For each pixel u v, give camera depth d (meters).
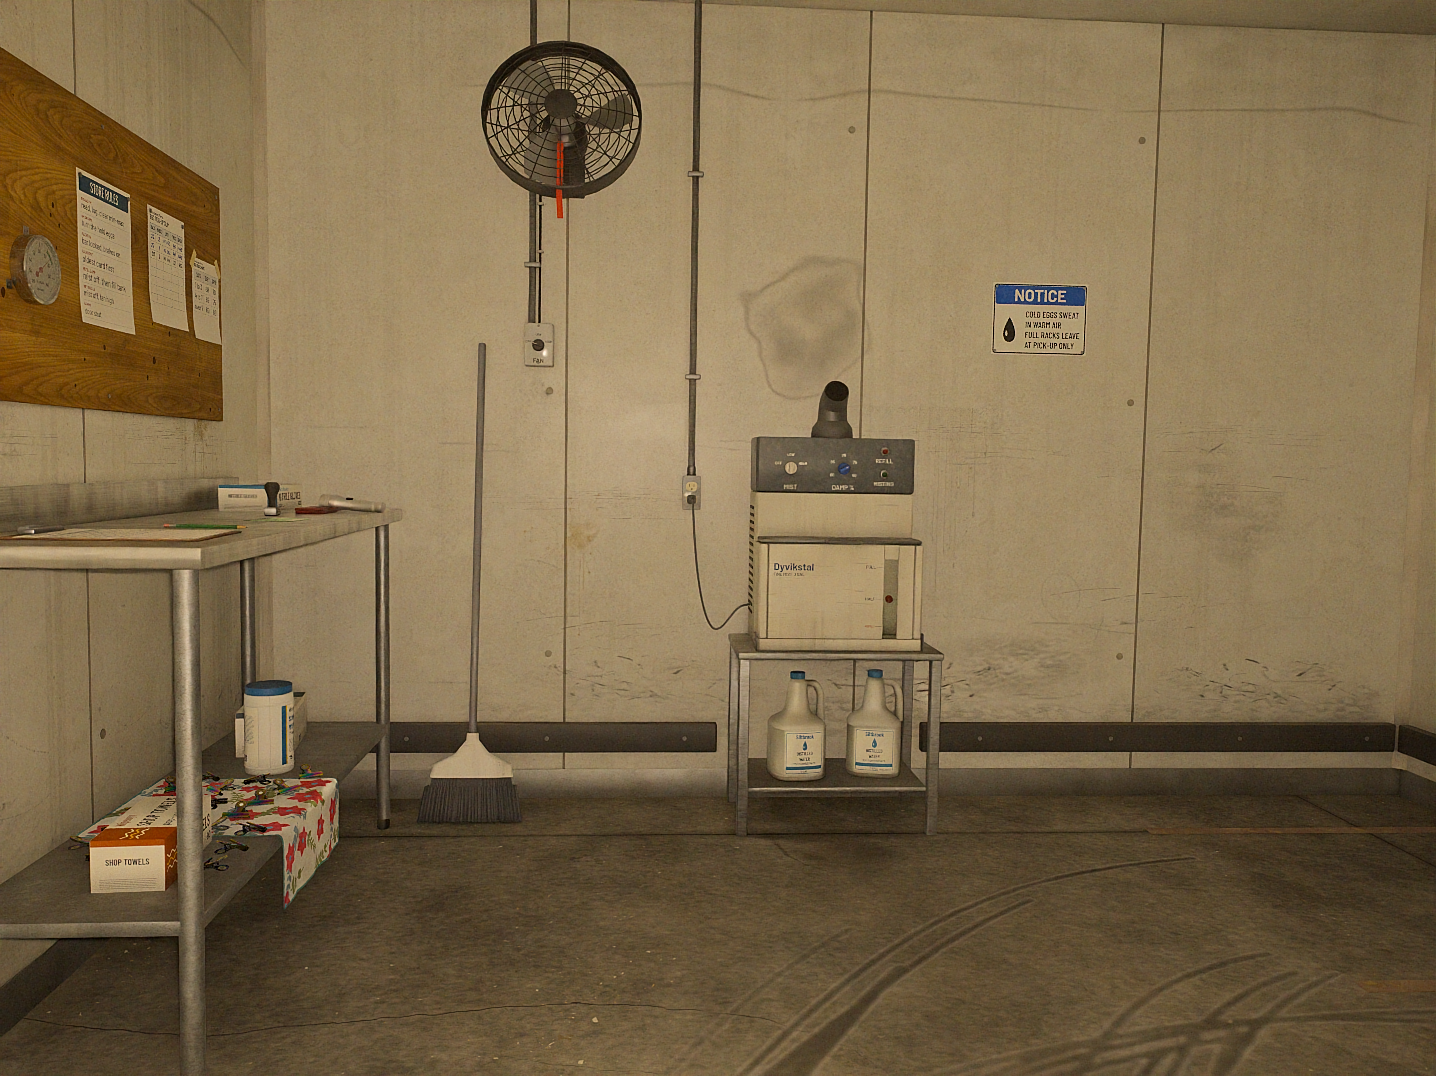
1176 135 3.419
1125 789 3.555
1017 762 3.529
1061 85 3.384
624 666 3.421
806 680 3.239
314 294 3.279
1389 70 3.450
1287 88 3.432
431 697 3.387
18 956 2.040
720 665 3.441
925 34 3.345
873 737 3.216
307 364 3.292
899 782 3.188
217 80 2.937
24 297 1.990
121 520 2.340
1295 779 3.592
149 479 2.556
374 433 3.319
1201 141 3.426
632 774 3.443
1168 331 3.462
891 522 3.234
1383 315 3.505
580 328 3.338
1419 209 3.488
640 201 3.323
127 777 2.464
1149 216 3.432
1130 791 3.557
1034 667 3.510
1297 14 3.313
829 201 3.362
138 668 2.511
